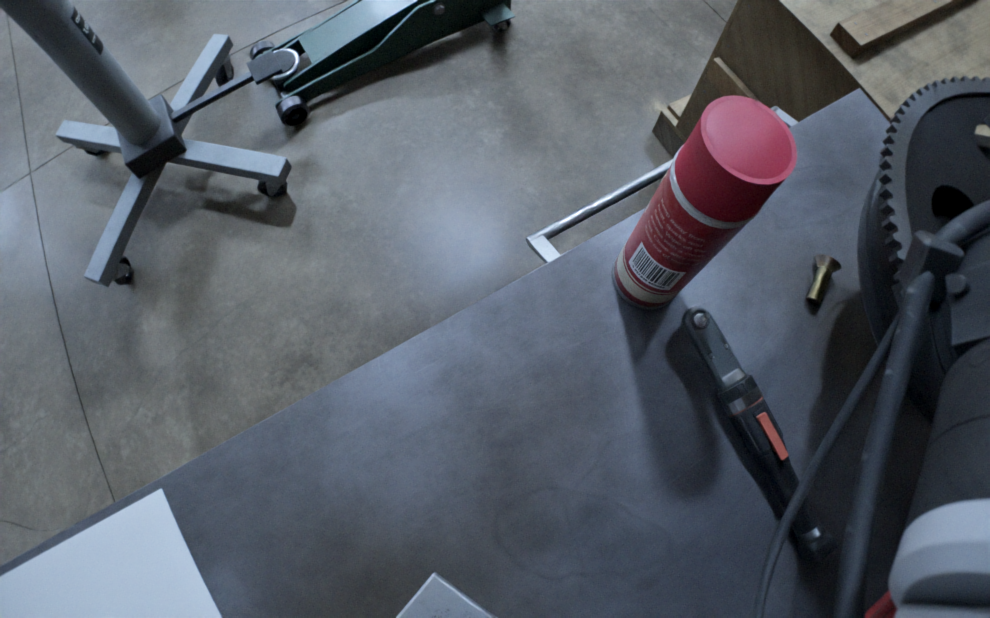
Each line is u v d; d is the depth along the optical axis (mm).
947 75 861
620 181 1519
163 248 1442
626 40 1700
